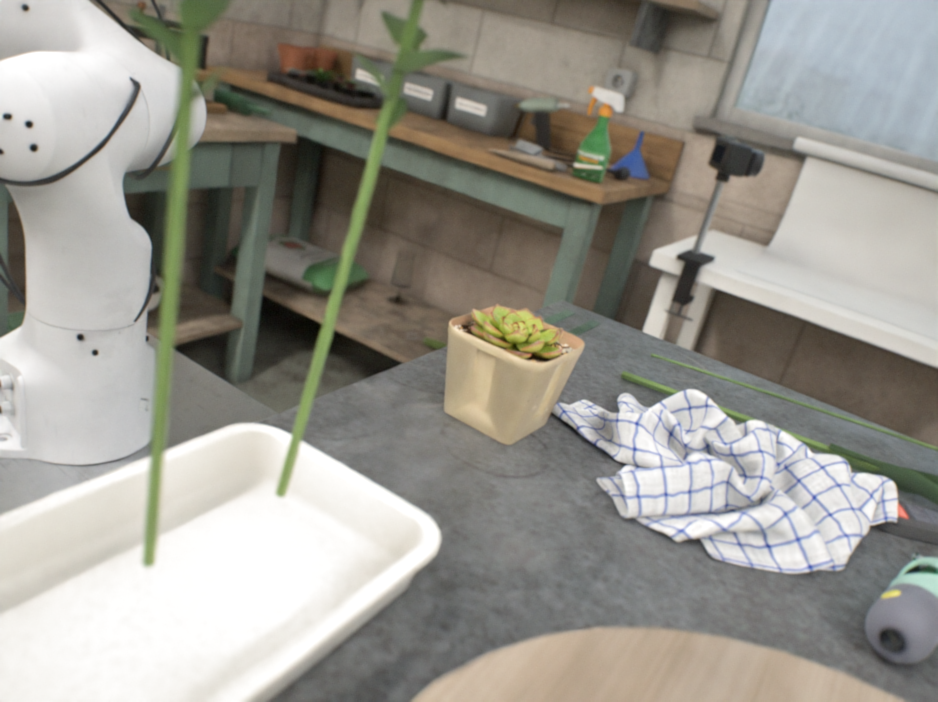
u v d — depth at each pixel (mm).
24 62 582
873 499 606
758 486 555
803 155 2112
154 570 390
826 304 1704
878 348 2118
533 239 2603
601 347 845
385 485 509
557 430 636
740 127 2150
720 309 2323
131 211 2494
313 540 438
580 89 2405
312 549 431
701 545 526
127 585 377
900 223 1997
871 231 2037
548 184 1947
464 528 484
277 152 2199
